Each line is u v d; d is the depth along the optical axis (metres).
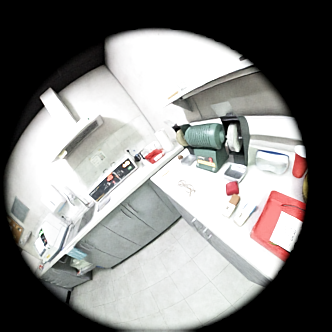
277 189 0.193
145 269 1.013
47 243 0.657
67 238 0.912
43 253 0.635
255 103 0.237
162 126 1.131
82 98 0.823
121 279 0.999
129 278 0.977
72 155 1.035
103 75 0.792
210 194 0.385
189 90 0.330
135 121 1.237
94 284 1.034
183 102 0.563
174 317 0.410
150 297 0.676
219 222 0.282
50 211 1.048
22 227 0.769
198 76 0.350
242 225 0.222
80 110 0.879
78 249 0.777
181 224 1.293
